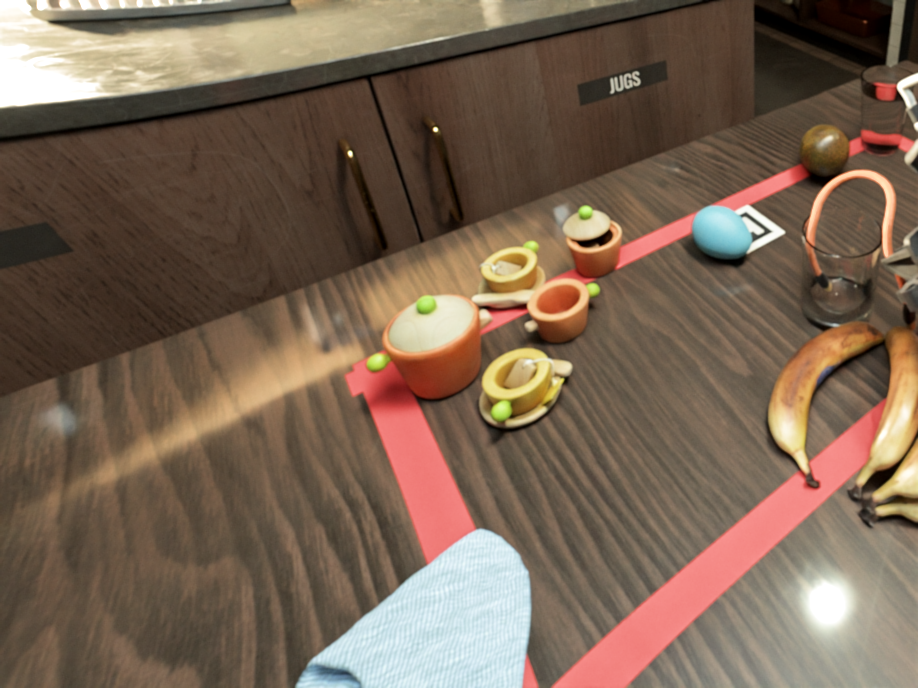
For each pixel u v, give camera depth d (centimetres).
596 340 66.1
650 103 118.5
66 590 50.4
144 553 51.2
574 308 64.5
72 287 78.1
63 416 60.7
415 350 56.0
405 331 56.6
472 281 73.2
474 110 97.4
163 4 94.8
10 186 72.6
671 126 124.1
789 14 338.1
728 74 128.9
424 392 58.9
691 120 126.9
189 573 49.7
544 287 66.8
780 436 55.2
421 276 73.7
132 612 48.6
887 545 49.9
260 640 46.1
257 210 84.3
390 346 56.5
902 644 44.7
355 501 52.4
